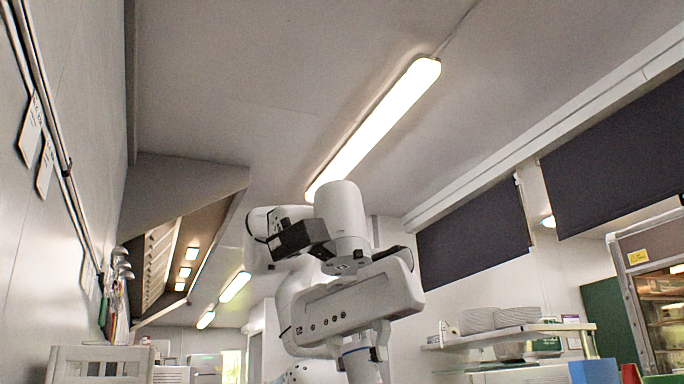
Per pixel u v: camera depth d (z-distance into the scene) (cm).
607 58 199.9
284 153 268.5
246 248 97.9
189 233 384.5
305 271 105.4
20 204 65.8
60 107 82.7
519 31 182.6
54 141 77.7
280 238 55.8
